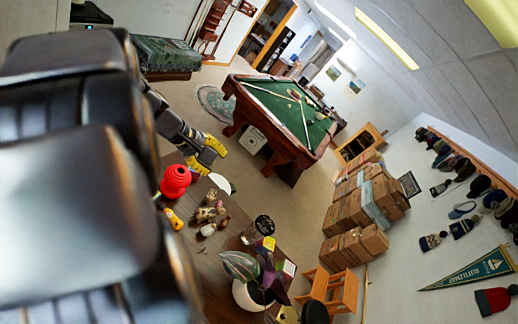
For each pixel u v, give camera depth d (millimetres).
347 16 2709
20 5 597
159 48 2189
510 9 384
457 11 693
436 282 1213
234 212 883
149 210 51
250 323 629
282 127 1958
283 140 2008
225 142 2629
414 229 1866
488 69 819
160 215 64
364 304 1598
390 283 1610
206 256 690
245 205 2172
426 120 3505
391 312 1362
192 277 59
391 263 1791
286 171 3076
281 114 2286
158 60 2207
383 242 1866
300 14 4656
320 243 2543
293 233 2354
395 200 2148
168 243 53
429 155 2596
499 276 824
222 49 3788
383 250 1891
